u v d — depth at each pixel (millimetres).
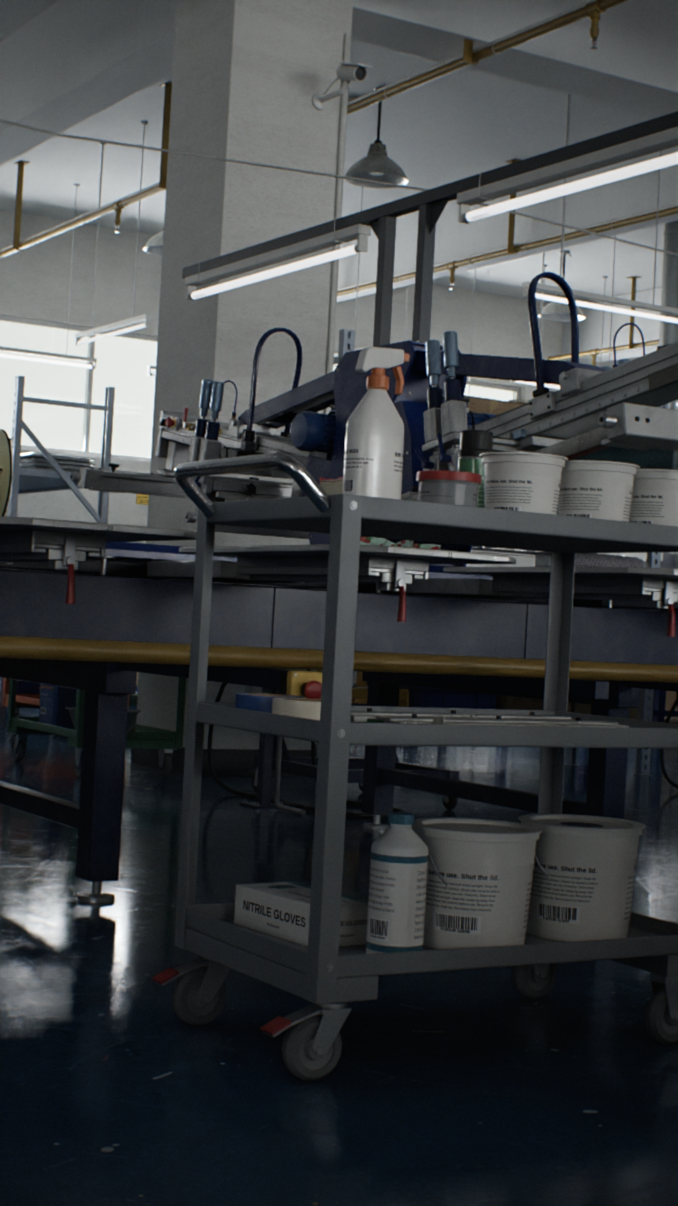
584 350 18224
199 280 6584
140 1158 2272
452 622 4696
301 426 5489
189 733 3058
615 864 3063
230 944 2902
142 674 8197
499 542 3192
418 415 5165
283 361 7913
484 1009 3284
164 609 4266
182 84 8167
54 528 3394
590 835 3044
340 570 2664
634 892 4898
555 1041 3054
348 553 2671
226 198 7753
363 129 12315
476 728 2800
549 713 3466
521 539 3047
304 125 7947
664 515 3050
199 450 5877
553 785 3475
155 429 8215
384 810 6096
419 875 2813
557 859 3063
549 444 4748
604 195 12227
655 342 16579
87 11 9597
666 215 11506
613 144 4577
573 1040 3068
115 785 4274
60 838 5400
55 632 4124
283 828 5975
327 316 8025
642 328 17466
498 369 4897
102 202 14947
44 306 15611
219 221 7769
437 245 13962
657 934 3186
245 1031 3009
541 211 12831
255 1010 3175
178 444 6643
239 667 3689
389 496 2765
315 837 2682
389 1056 2887
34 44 10260
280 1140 2385
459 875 2901
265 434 6083
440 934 2919
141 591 4235
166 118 11456
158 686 8046
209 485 5837
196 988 3023
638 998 3455
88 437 15922
